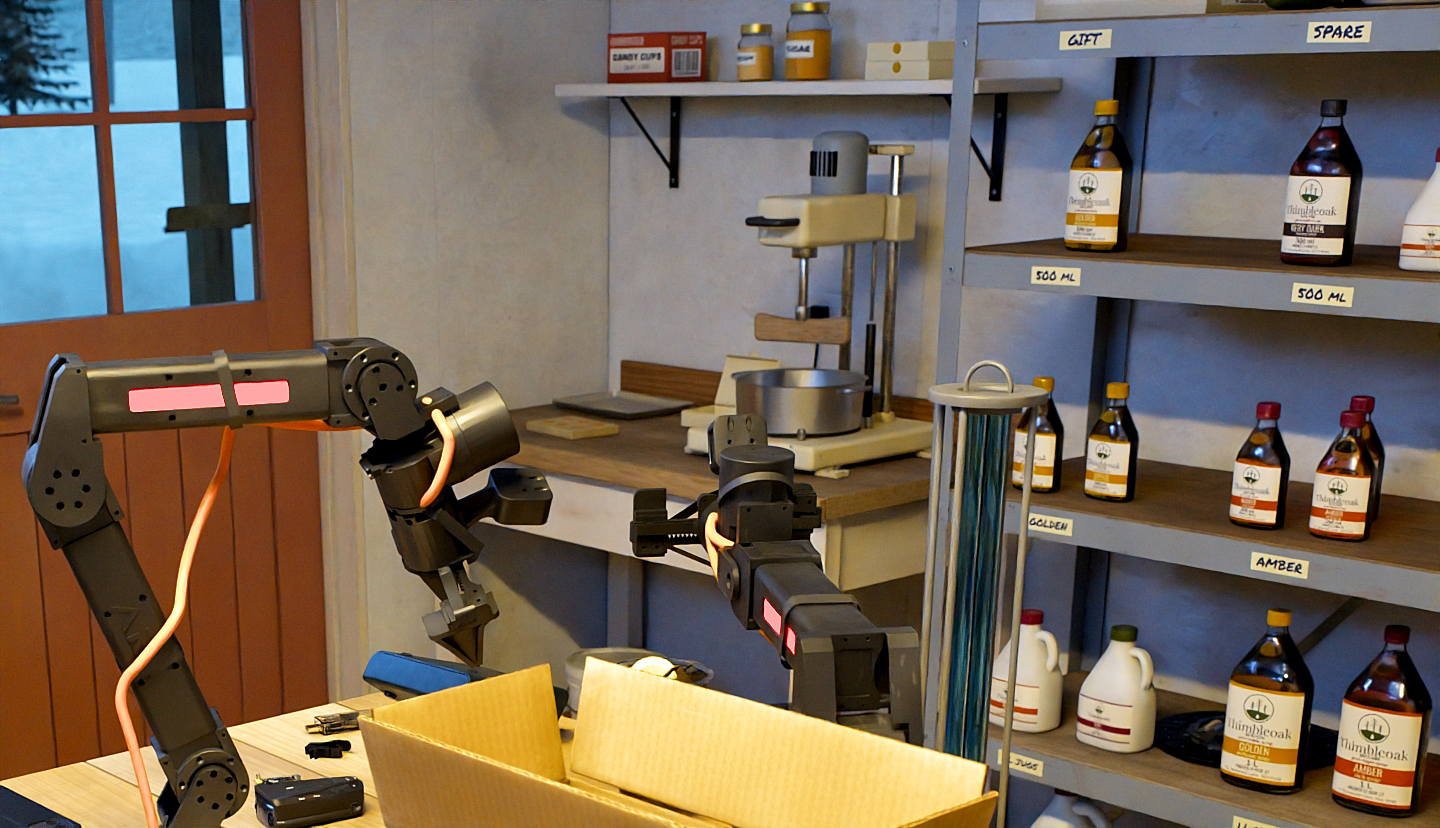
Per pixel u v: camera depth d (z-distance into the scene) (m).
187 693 1.649
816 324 3.586
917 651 1.475
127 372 1.560
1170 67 3.325
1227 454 3.393
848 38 3.808
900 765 1.267
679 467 3.620
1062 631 3.721
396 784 1.343
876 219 3.576
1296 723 3.007
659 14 4.159
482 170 4.161
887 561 3.522
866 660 1.489
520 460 3.891
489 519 4.047
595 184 4.352
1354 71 3.097
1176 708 3.463
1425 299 2.640
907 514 3.525
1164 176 3.374
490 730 1.436
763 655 4.319
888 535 3.507
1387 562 2.758
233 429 1.598
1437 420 3.113
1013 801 3.891
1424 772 3.133
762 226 3.488
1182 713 3.384
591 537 3.824
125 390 1.563
